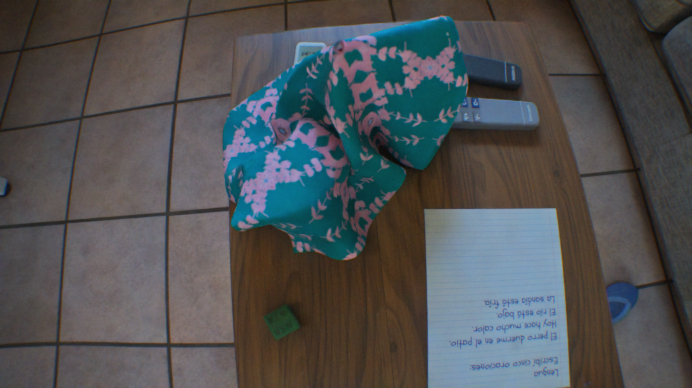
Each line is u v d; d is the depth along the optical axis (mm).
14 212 926
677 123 736
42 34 1135
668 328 826
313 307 443
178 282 874
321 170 393
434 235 470
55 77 1073
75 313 841
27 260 882
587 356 418
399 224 475
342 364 422
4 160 979
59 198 940
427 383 414
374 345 429
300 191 384
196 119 1013
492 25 577
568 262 457
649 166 838
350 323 437
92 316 841
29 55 1106
